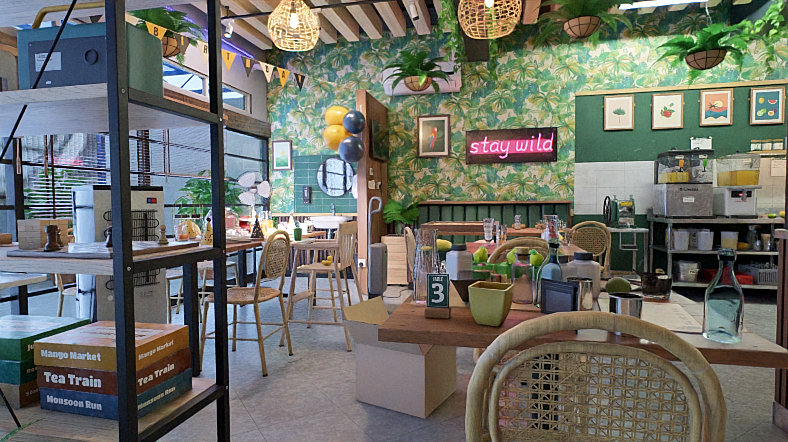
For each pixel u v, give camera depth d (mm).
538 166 5473
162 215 2260
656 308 1156
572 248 2696
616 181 5275
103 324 1183
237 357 3001
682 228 5134
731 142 4984
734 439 1927
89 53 1013
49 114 1030
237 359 2962
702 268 5103
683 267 4648
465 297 1220
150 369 1034
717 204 4822
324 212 6123
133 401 900
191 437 1975
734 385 2490
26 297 3081
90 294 2098
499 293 983
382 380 2249
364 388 2308
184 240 3159
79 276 2192
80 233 2159
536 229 4556
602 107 5277
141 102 918
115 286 881
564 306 1066
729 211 4634
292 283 3234
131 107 962
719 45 3806
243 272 4515
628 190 5249
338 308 3608
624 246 4670
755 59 4899
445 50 5677
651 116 5160
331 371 2739
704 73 5018
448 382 2361
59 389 1037
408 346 2122
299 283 5770
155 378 1049
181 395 1125
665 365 642
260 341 2669
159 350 1066
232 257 6684
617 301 933
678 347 632
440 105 5720
